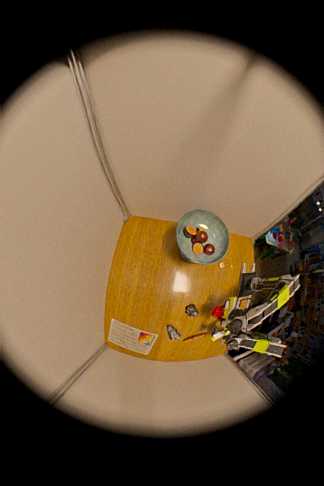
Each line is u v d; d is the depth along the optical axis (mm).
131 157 317
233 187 344
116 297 526
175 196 500
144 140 242
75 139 109
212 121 119
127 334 402
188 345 354
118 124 159
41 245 117
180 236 489
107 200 470
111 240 590
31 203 63
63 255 222
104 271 527
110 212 527
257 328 372
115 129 179
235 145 167
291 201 162
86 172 258
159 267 611
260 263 1328
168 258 632
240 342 134
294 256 1149
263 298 977
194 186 414
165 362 249
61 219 204
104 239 511
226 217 547
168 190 471
